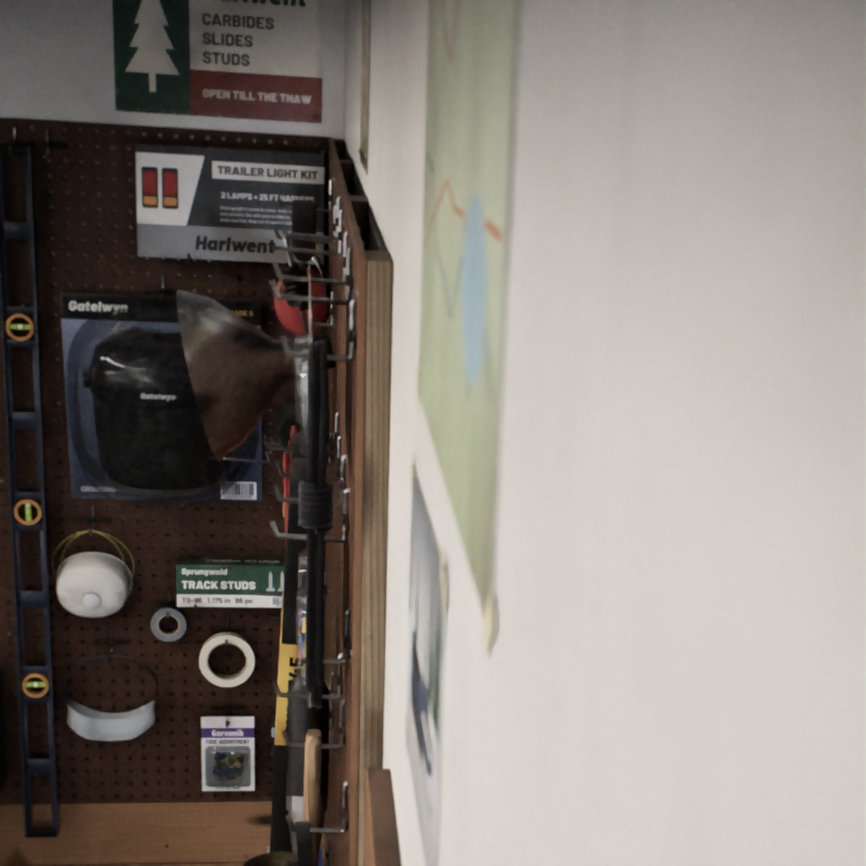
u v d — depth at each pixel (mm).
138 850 3233
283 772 1850
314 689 1370
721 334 260
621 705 341
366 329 1250
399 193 1166
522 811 494
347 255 1398
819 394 211
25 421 2907
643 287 321
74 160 2824
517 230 513
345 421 1609
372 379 1262
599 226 369
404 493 1088
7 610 3043
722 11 261
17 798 3158
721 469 260
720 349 261
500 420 548
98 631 3084
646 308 318
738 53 251
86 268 2882
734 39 254
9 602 3040
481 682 610
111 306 2866
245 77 2851
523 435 496
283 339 1286
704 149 272
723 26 260
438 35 811
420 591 915
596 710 370
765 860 234
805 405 217
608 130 359
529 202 486
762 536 237
